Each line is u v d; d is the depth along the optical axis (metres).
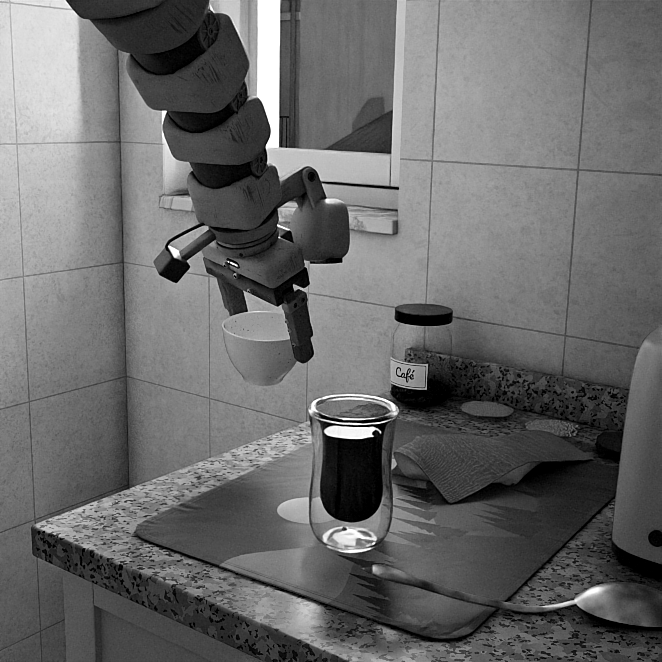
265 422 1.543
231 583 0.783
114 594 0.875
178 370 1.643
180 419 1.660
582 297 1.190
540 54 1.171
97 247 1.632
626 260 1.150
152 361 1.678
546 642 0.707
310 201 1.011
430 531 0.882
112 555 0.826
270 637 0.718
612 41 1.117
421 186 1.300
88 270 1.624
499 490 0.980
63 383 1.619
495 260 1.253
